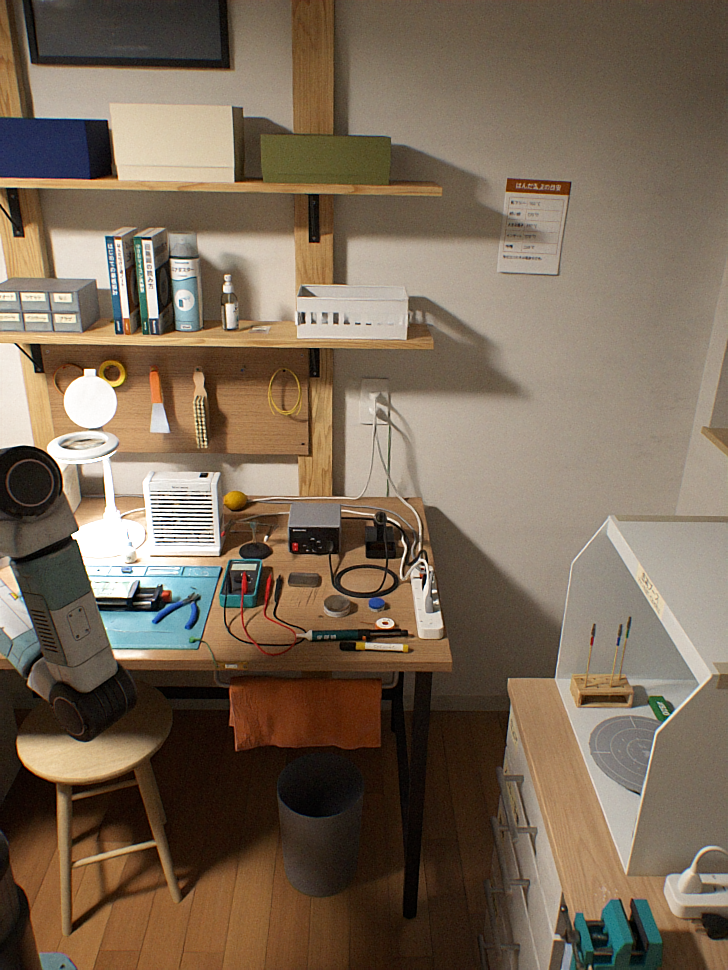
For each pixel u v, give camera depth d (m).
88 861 1.743
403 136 1.806
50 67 1.738
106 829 2.038
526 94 1.775
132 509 2.027
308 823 1.765
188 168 1.633
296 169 1.632
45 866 1.934
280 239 1.893
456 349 2.009
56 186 1.632
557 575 2.284
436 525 2.212
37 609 1.130
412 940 1.779
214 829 2.044
